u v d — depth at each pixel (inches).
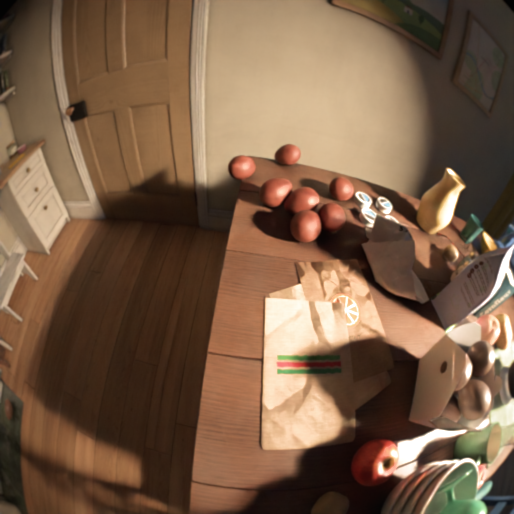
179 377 36.01
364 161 38.70
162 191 48.91
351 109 31.01
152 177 45.69
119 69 24.68
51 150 35.01
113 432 27.15
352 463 7.97
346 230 18.75
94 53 20.29
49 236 43.94
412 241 14.00
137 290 44.59
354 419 9.99
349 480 7.92
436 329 13.88
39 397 24.81
